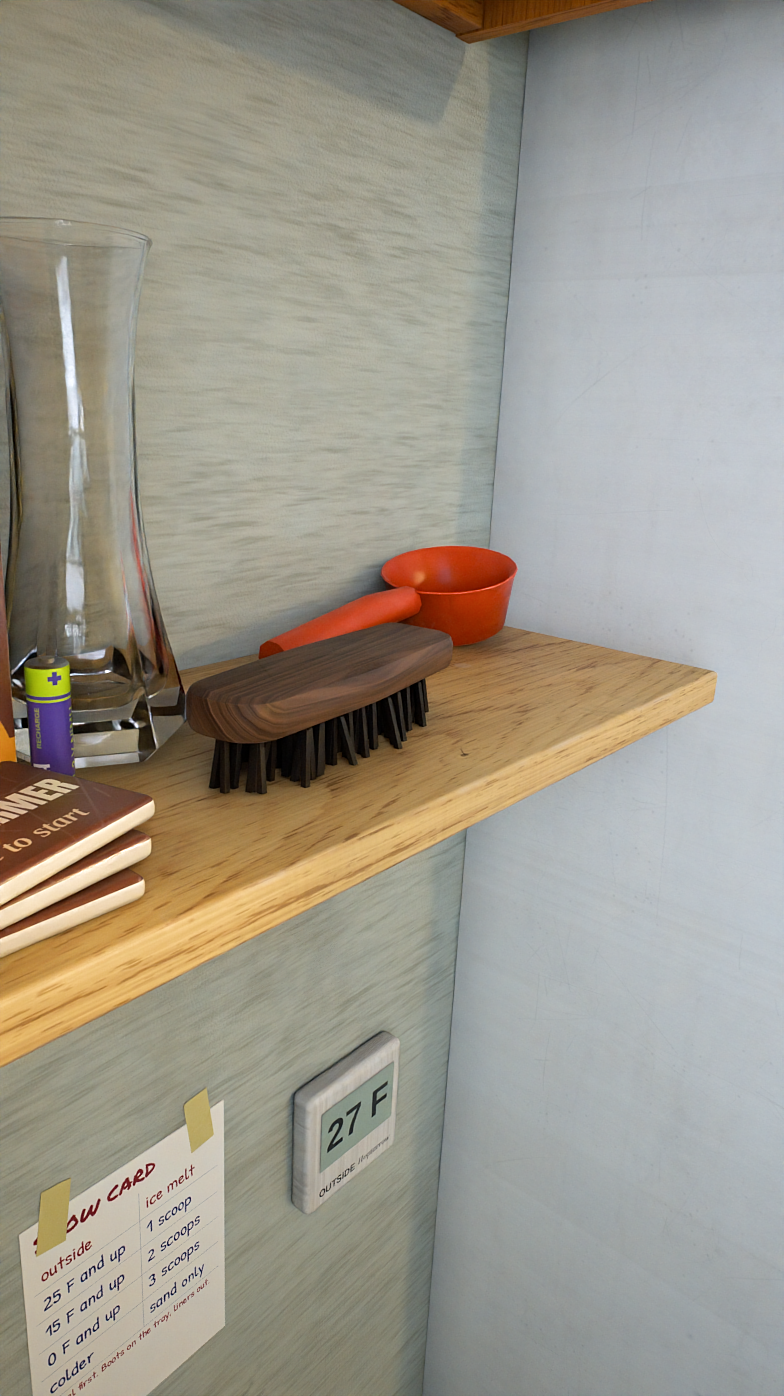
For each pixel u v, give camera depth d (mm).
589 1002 714
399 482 600
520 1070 772
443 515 642
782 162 518
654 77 552
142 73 408
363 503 578
